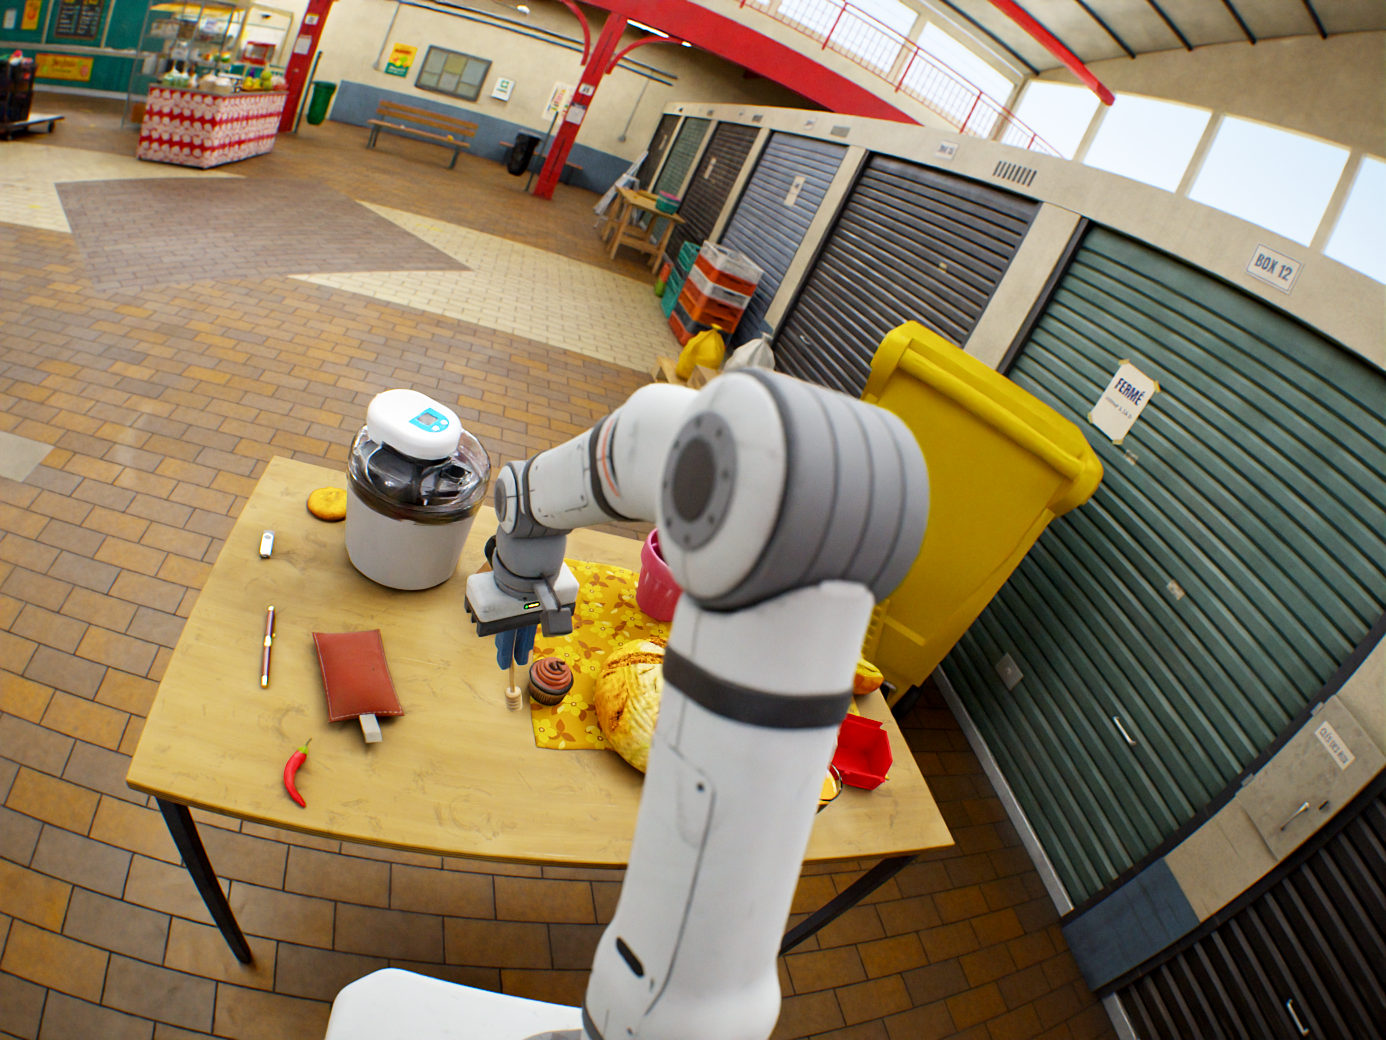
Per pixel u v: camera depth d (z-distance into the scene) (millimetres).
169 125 4395
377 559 890
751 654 246
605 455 378
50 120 4190
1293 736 1306
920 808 1006
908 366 1929
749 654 246
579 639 1027
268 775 603
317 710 706
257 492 947
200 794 535
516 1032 437
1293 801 1177
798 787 256
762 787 248
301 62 7167
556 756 825
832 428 241
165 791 512
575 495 446
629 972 270
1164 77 8644
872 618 2364
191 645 672
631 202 6934
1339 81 5228
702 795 253
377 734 702
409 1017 407
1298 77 5932
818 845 866
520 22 10065
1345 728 1096
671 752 275
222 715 626
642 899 277
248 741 621
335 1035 362
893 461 253
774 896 260
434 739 760
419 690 810
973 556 2159
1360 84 4888
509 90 10918
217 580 772
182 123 4438
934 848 943
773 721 244
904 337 1920
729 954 252
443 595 973
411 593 945
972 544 2148
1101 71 10178
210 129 4592
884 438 256
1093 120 10451
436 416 895
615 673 921
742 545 235
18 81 3379
